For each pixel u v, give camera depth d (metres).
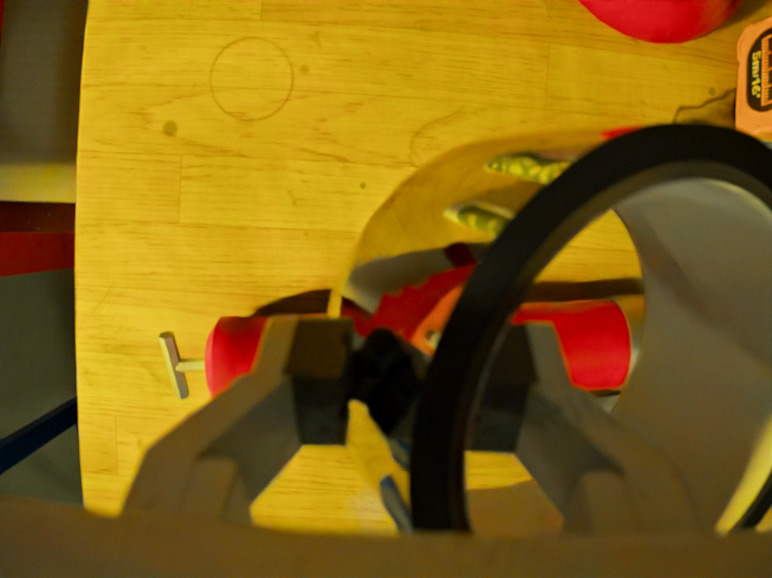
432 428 0.081
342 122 0.331
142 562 0.052
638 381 0.159
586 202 0.081
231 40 0.323
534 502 0.146
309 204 0.337
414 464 0.081
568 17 0.329
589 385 0.310
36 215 0.711
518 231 0.078
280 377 0.085
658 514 0.064
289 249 0.339
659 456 0.071
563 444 0.080
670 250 0.139
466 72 0.331
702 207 0.113
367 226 0.121
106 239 0.334
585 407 0.080
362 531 0.057
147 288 0.339
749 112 0.323
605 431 0.075
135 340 0.342
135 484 0.068
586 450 0.076
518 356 0.089
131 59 0.321
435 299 0.082
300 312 0.344
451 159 0.116
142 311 0.340
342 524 0.363
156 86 0.324
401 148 0.335
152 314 0.341
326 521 0.362
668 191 0.114
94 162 0.328
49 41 0.581
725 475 0.125
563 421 0.079
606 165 0.081
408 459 0.080
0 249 0.397
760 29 0.309
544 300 0.350
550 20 0.329
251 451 0.083
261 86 0.327
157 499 0.066
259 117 0.329
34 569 0.050
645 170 0.084
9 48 0.579
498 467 0.362
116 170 0.329
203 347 0.345
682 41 0.330
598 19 0.329
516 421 0.090
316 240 0.339
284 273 0.341
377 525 0.364
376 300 0.100
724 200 0.104
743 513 0.117
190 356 0.345
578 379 0.306
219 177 0.332
